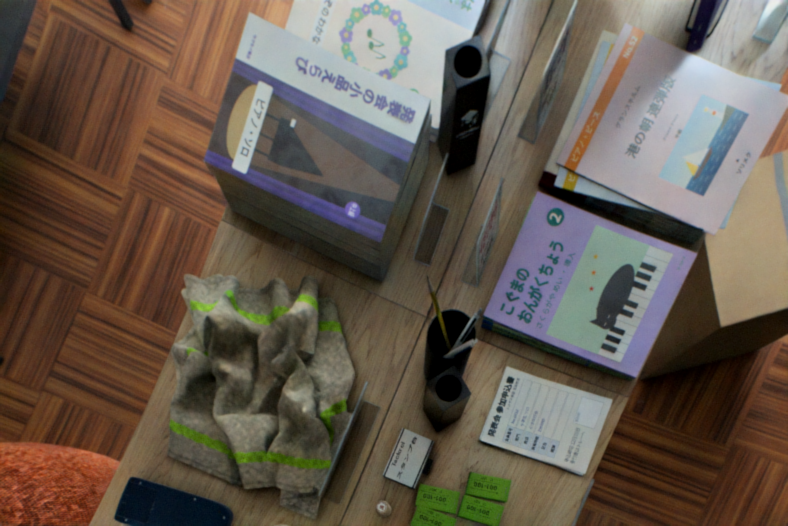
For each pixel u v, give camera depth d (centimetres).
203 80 135.1
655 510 130.1
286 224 56.9
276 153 52.4
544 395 58.1
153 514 56.0
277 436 55.2
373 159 52.4
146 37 135.4
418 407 58.6
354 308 59.2
